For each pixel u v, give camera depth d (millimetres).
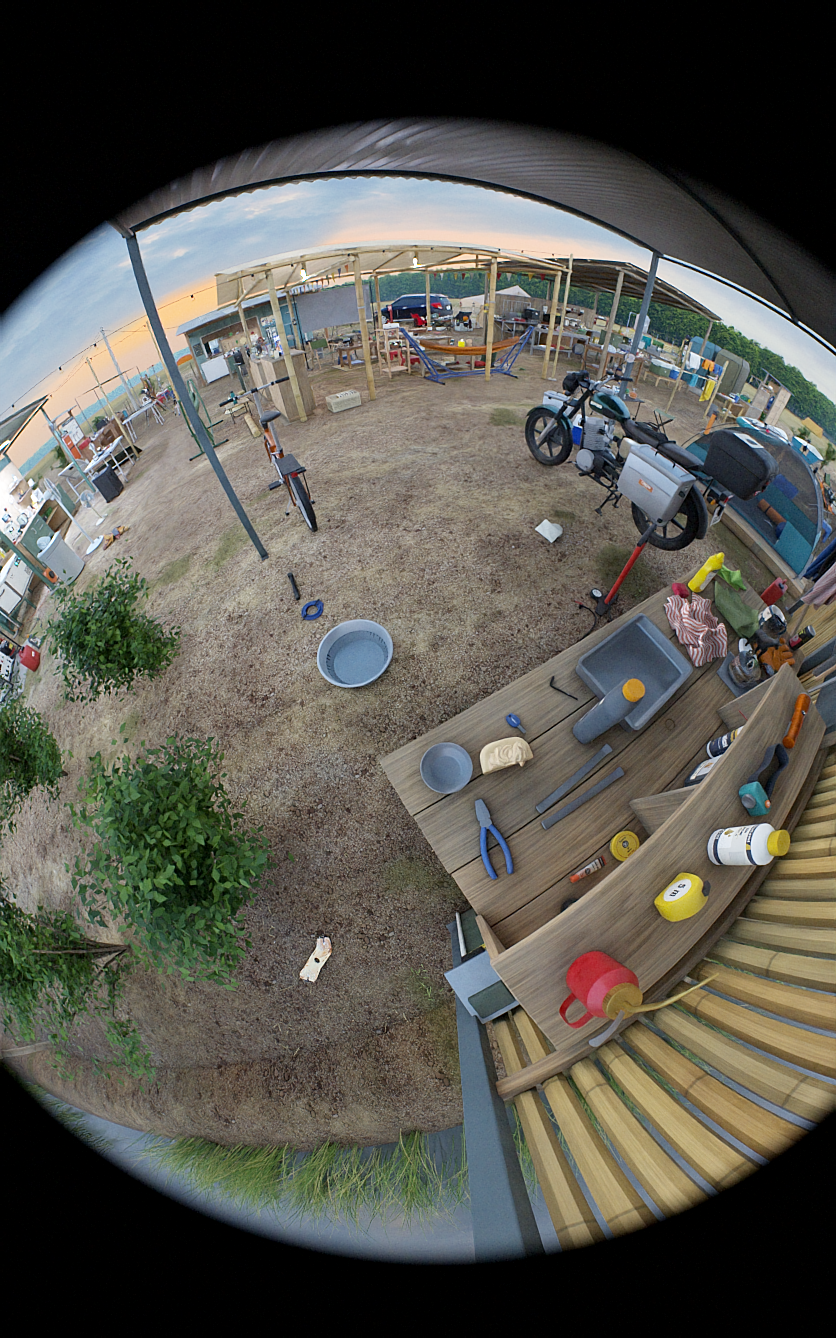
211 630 1959
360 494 2508
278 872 1368
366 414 3373
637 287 2953
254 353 3601
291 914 1284
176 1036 845
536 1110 218
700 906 302
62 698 1764
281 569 2158
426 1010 1095
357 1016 1070
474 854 679
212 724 1682
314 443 3047
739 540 2427
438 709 1711
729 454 1130
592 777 742
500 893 641
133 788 783
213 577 2173
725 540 2397
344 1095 696
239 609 2021
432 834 699
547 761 762
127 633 1418
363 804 1517
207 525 2488
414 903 1326
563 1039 285
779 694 496
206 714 1708
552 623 1926
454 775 751
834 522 3321
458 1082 719
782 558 2204
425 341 3286
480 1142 157
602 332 5101
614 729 790
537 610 1966
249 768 1582
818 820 377
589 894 388
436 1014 1061
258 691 1765
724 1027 187
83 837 1325
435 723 1681
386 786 1553
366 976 1168
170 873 659
